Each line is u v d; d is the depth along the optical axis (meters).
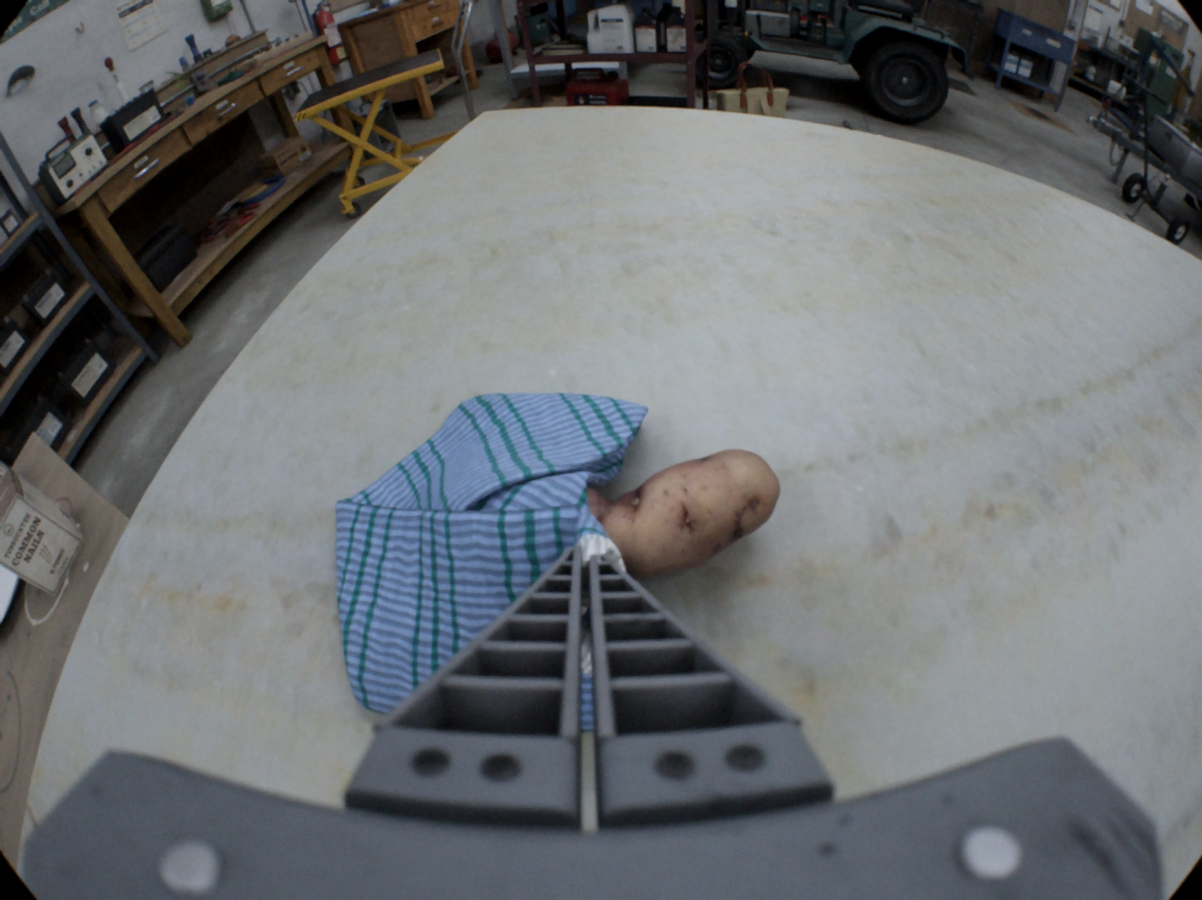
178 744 0.167
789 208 0.357
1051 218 0.352
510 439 0.225
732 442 0.240
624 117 0.497
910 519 0.206
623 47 1.720
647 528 0.179
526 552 0.170
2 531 0.261
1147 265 0.311
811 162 0.406
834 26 3.530
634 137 0.458
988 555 0.190
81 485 0.416
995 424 0.228
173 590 0.217
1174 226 1.618
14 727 0.233
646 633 0.096
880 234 0.332
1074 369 0.244
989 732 0.146
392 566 0.197
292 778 0.162
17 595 0.329
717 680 0.069
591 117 0.506
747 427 0.244
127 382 1.751
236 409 0.293
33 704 0.254
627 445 0.242
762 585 0.199
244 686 0.187
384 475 0.243
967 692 0.158
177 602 0.213
